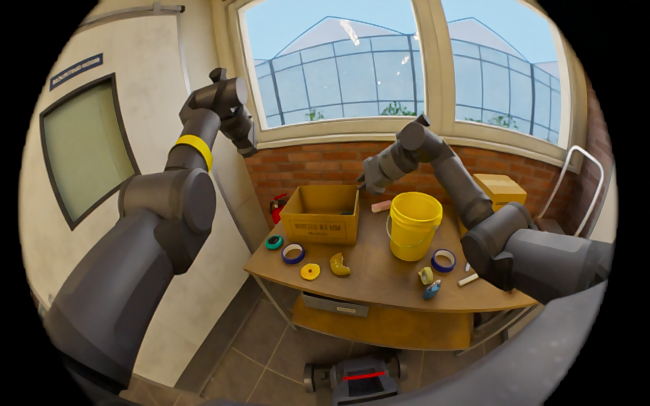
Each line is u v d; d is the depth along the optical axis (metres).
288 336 1.069
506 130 0.525
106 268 0.063
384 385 0.262
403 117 0.751
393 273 0.550
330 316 0.977
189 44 0.569
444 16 0.353
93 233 0.305
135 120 0.437
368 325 0.882
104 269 0.061
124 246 0.088
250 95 0.936
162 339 0.529
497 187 0.450
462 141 0.626
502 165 0.598
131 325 0.063
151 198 0.137
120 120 0.366
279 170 1.155
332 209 0.919
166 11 0.305
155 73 0.443
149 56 0.369
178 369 0.545
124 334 0.052
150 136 0.529
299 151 1.025
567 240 0.054
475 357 0.585
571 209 0.332
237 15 0.615
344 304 0.886
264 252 0.739
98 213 0.332
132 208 0.134
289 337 1.061
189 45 0.573
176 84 0.572
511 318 0.341
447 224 0.682
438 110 0.648
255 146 0.474
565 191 0.362
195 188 0.161
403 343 0.735
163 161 0.617
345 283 0.556
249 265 0.684
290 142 0.968
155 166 0.581
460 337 0.634
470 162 0.684
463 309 0.367
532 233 0.121
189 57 0.611
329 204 0.906
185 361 0.613
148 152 0.536
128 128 0.416
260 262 0.692
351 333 0.860
